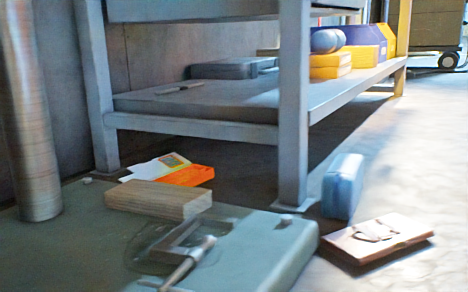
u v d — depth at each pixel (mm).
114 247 676
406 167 1181
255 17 1054
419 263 707
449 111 1895
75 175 1203
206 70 1577
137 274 597
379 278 667
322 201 851
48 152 773
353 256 699
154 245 635
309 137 1542
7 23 689
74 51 1160
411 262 709
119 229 737
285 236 688
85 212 815
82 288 571
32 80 729
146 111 1143
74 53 1160
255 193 1027
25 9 706
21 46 707
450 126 1622
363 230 759
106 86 1166
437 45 3428
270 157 1316
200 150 1426
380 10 3708
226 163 1272
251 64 1525
